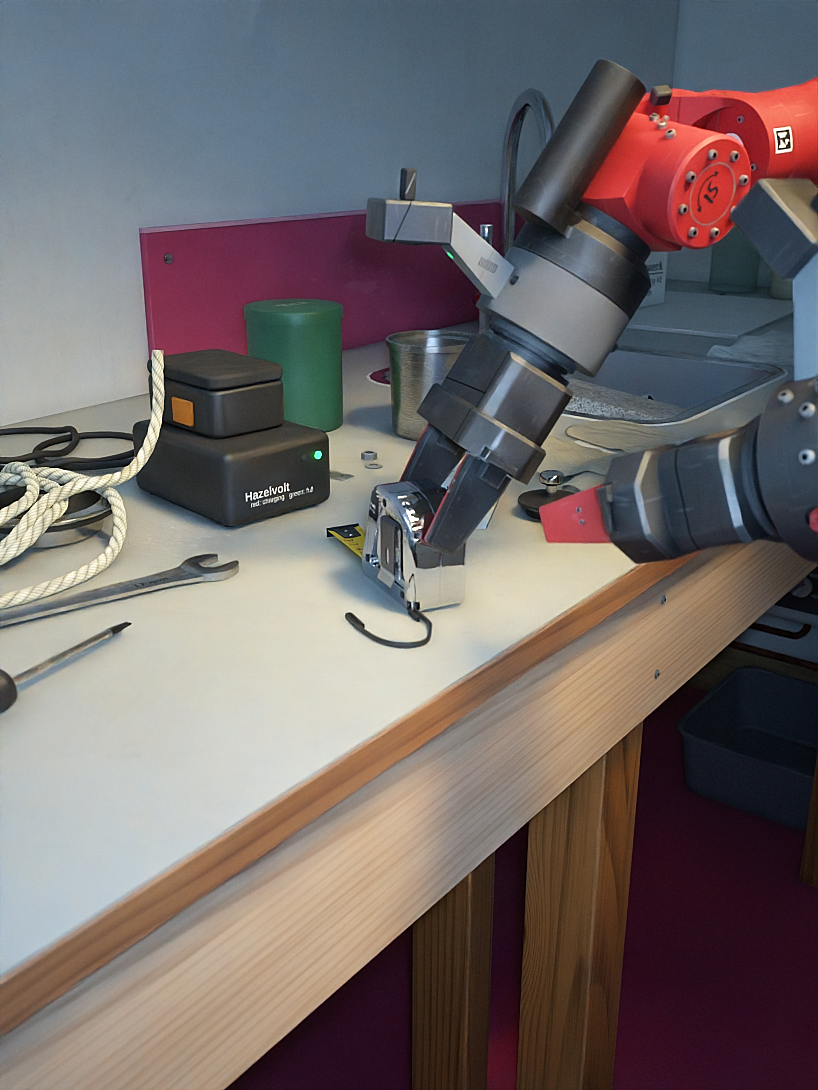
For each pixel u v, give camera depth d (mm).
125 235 1231
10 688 582
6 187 1105
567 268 659
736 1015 1586
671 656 917
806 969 1673
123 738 563
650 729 2342
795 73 2053
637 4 2017
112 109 1184
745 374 1468
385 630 685
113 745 557
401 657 650
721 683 2258
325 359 1105
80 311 1205
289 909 563
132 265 1247
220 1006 534
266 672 632
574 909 974
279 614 707
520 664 674
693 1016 1584
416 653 655
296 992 583
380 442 1097
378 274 1575
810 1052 1523
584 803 935
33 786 522
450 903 1087
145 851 475
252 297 1389
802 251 488
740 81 2116
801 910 1800
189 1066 525
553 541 608
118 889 451
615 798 944
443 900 1092
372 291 1572
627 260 661
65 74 1131
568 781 804
